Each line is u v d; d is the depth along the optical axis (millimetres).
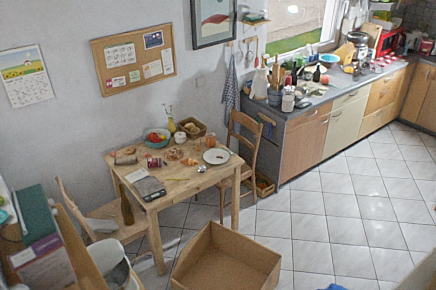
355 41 3662
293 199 3324
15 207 993
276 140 3100
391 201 3292
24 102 2145
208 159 2590
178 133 2747
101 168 2723
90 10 2141
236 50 3007
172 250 2859
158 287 2591
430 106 3984
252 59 3074
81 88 2332
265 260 2572
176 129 2845
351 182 3513
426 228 3024
